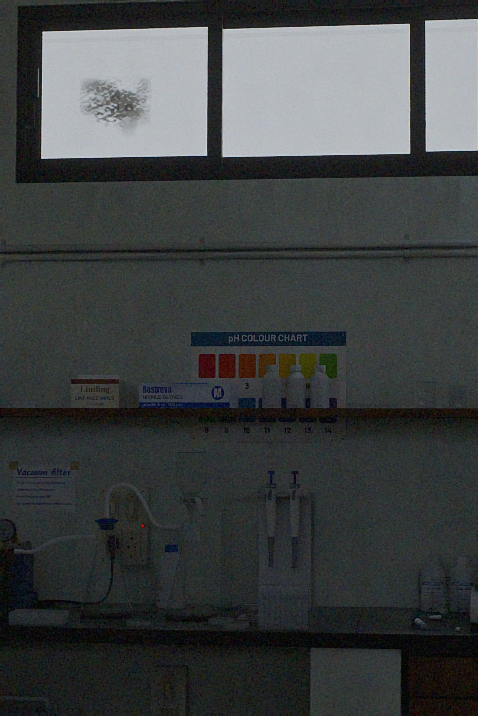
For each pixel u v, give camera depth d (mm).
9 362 4130
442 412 3795
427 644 3430
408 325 4005
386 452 3995
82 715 3905
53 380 4112
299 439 4021
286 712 3992
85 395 3932
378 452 3998
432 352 3994
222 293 4069
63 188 4136
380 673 3469
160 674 3974
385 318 4014
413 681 3470
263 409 3849
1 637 3548
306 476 4017
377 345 4013
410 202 4021
